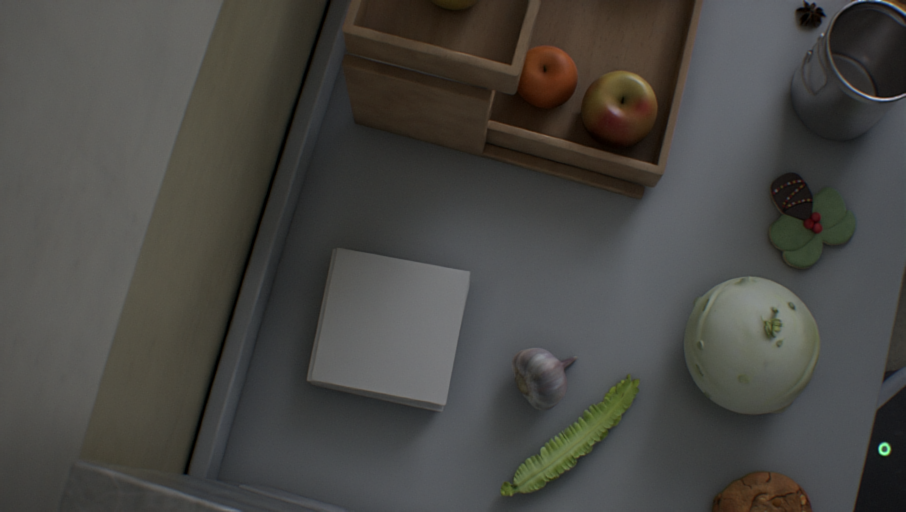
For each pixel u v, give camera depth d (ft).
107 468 2.084
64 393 2.398
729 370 3.667
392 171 4.070
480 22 3.552
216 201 3.258
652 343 3.969
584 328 3.977
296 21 3.620
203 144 2.973
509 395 3.936
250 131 3.430
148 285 2.818
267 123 3.617
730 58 4.154
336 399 3.929
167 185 2.760
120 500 2.062
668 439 3.912
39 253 2.076
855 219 4.025
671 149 4.091
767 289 3.758
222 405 3.727
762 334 3.661
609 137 3.885
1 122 1.775
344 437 3.907
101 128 2.225
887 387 6.084
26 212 1.969
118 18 2.150
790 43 4.167
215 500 2.142
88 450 2.655
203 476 3.686
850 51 4.109
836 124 3.944
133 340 2.807
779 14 4.187
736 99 4.126
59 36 1.906
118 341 2.689
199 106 2.845
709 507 3.871
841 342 3.973
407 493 3.875
